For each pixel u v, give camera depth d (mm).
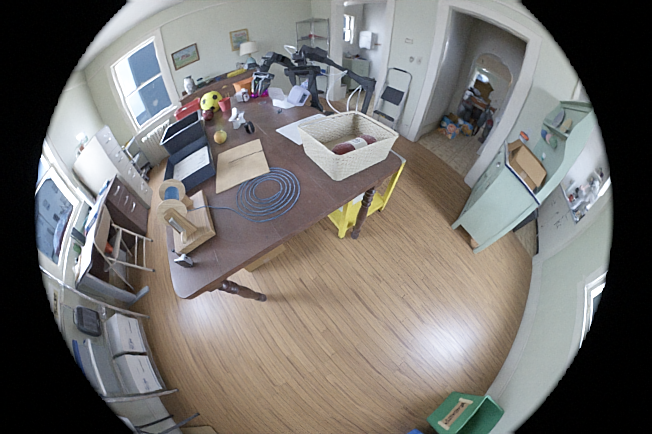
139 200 1232
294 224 448
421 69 1295
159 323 725
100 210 462
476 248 1104
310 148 552
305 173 560
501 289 878
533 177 427
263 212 469
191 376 539
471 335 723
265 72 519
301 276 1089
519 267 952
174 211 308
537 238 1092
